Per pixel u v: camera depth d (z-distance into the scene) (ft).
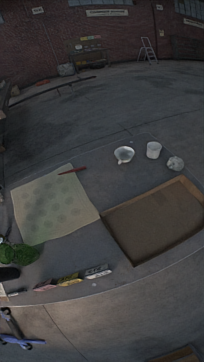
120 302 2.998
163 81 9.260
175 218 1.878
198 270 3.121
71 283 1.568
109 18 7.531
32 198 2.392
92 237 1.932
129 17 7.551
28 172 5.900
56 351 1.806
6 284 1.615
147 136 2.758
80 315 2.838
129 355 1.599
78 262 1.763
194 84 8.802
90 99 8.481
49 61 11.167
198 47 12.439
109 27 8.842
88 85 10.049
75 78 11.789
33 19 5.456
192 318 2.200
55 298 1.482
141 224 1.918
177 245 1.524
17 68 10.586
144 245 1.761
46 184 2.498
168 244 1.710
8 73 10.639
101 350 1.870
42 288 1.488
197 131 5.829
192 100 7.335
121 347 1.908
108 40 10.655
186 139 5.647
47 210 2.237
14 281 1.647
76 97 8.975
